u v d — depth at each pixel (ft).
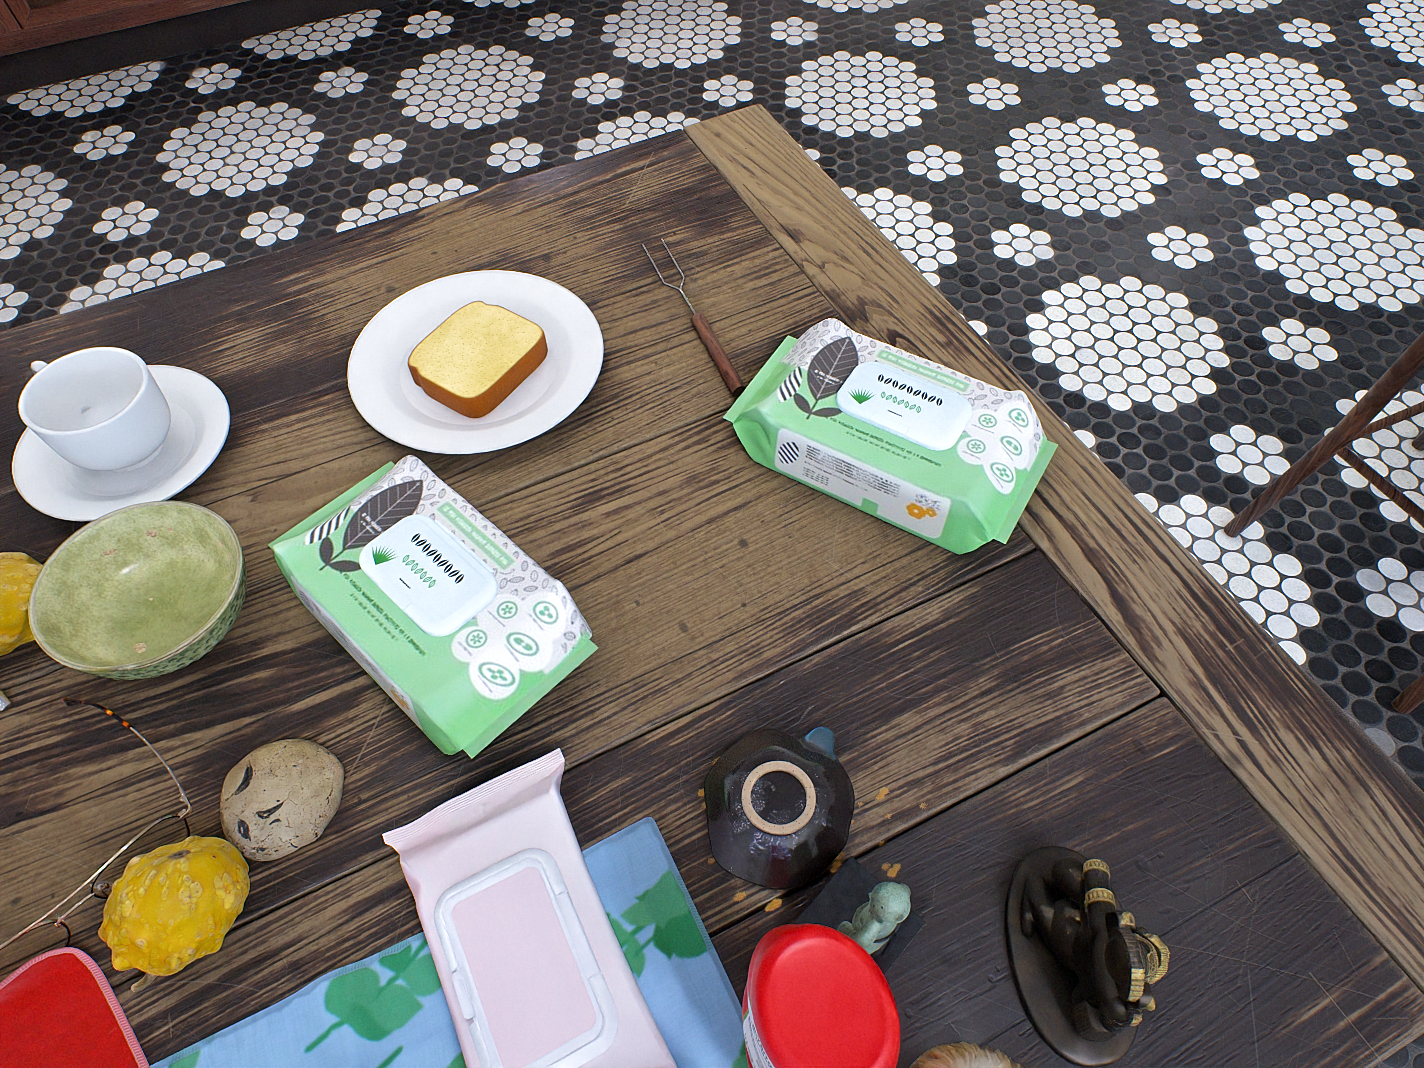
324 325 2.652
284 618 2.126
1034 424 2.232
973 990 1.680
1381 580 5.041
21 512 2.301
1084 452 2.355
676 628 2.095
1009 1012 1.660
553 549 2.219
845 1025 1.199
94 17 7.562
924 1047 1.632
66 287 6.486
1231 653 2.040
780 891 1.779
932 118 7.452
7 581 1.975
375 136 7.426
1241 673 2.014
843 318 2.648
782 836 1.762
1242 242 6.566
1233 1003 1.665
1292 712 1.964
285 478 2.348
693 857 1.816
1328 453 4.621
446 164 7.214
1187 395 5.792
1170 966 1.698
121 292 6.453
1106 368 5.929
